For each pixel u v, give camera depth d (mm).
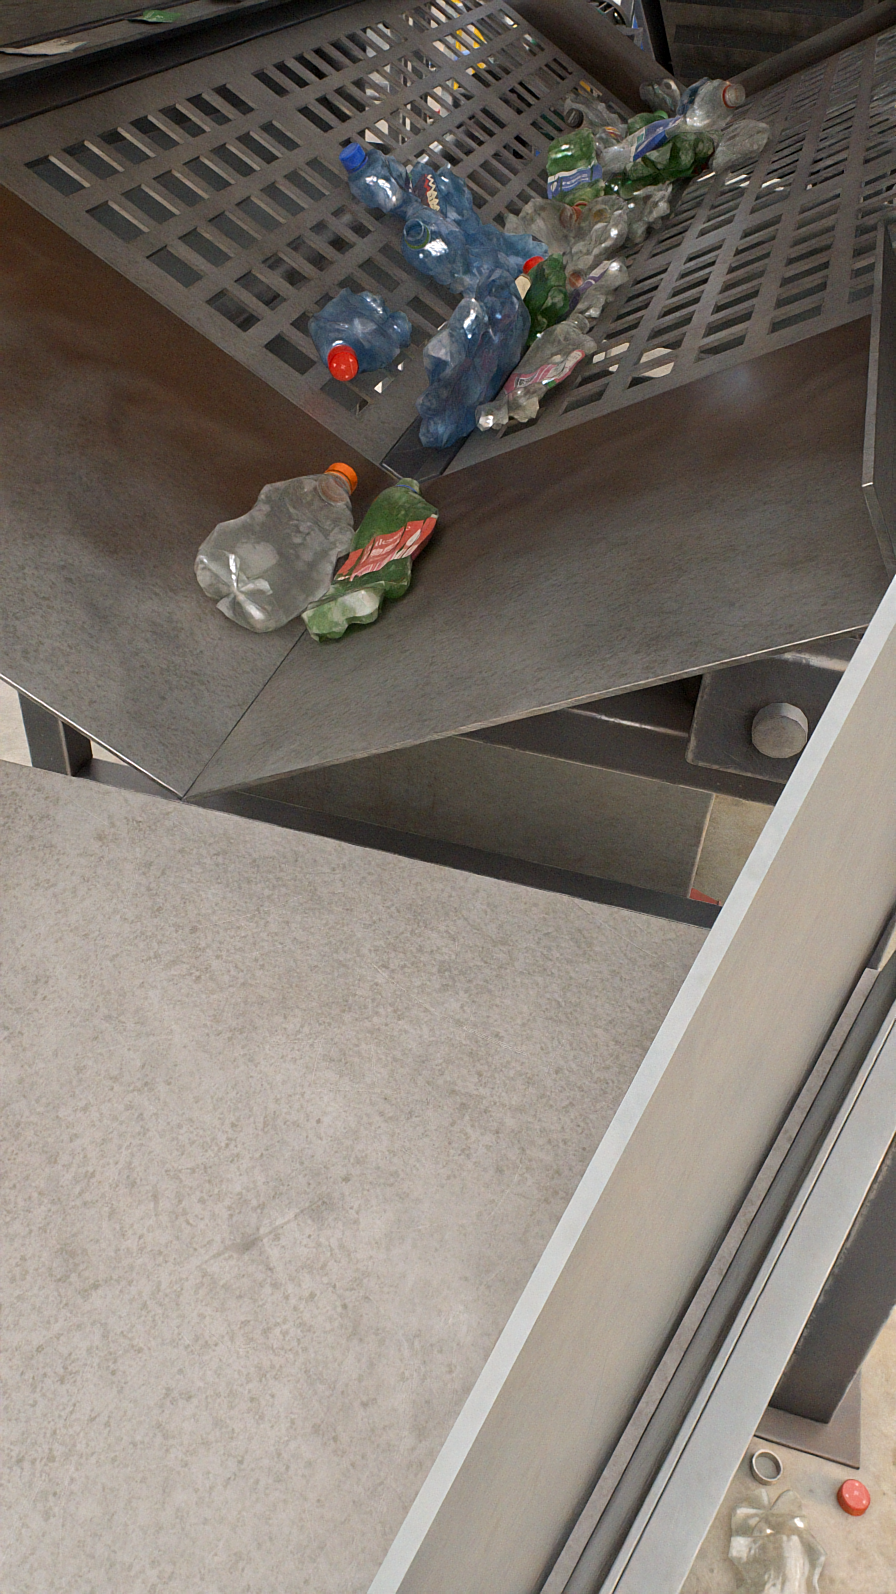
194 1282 608
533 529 940
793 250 1263
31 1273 613
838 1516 1243
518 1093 656
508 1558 288
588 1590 402
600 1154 199
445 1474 189
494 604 851
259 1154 643
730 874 2057
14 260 1072
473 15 2266
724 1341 402
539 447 1112
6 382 975
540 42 2414
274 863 744
